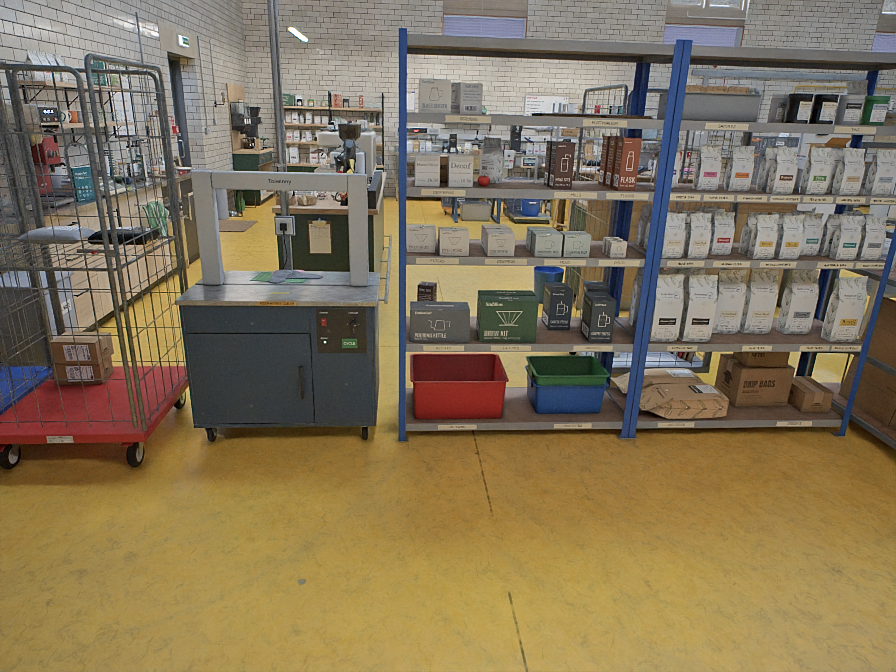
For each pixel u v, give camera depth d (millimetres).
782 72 12244
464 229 2923
